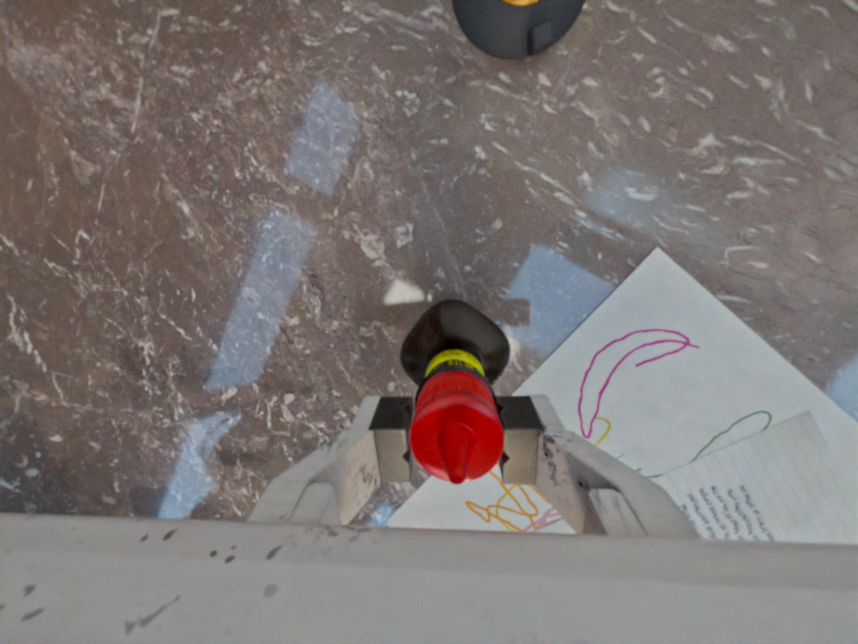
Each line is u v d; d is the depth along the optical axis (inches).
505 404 3.26
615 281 7.77
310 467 2.55
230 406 9.37
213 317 8.98
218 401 9.38
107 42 8.08
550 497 2.88
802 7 6.58
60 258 9.16
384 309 8.45
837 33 6.59
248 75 7.87
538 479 2.99
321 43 7.59
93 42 8.12
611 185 7.45
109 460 10.10
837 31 6.59
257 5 7.60
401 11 7.32
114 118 8.37
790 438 7.87
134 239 8.84
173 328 9.15
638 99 7.13
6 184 8.97
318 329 8.72
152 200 8.62
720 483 8.21
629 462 8.39
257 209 8.37
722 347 7.72
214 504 9.96
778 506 8.15
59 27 8.14
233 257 8.64
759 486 8.13
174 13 7.81
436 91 7.51
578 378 8.18
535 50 6.81
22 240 9.19
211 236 8.61
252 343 8.98
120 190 8.66
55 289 9.33
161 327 9.19
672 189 7.34
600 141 7.33
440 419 2.72
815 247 7.24
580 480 2.46
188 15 7.79
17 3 8.15
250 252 8.57
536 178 7.59
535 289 7.99
